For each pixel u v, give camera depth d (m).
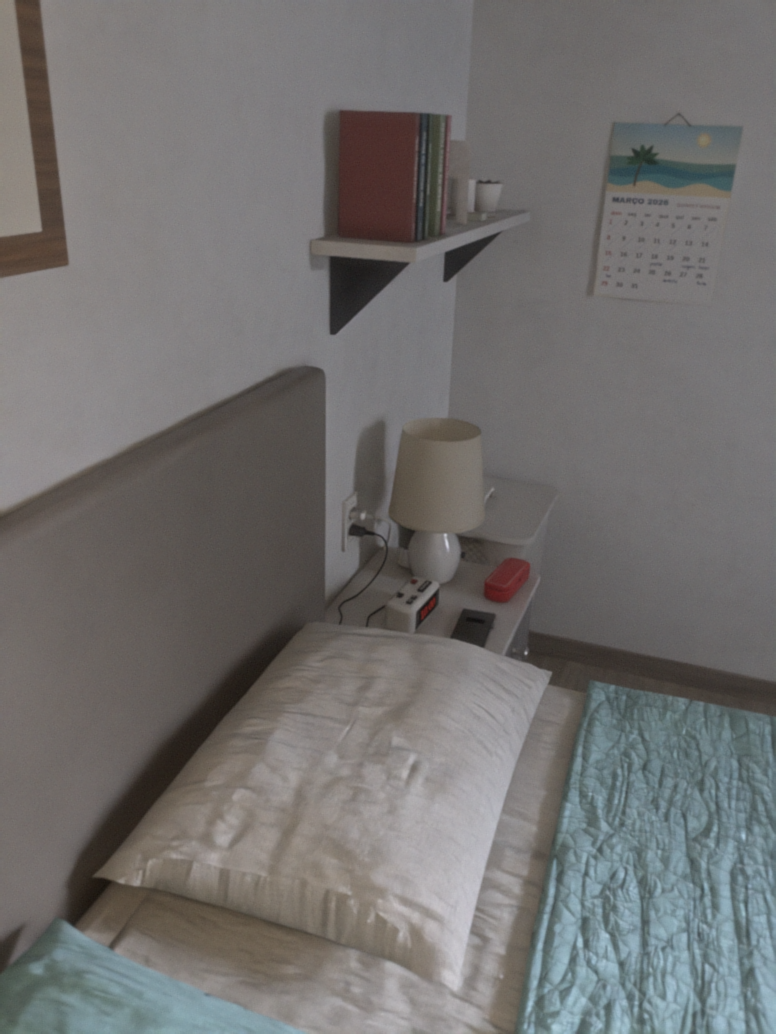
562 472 2.585
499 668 1.438
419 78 1.948
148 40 1.075
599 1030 0.983
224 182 1.287
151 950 1.071
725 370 2.324
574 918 1.122
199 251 1.257
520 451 2.605
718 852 1.234
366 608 1.949
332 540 1.934
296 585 1.618
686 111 2.136
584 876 1.186
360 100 1.679
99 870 1.101
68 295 1.020
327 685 1.328
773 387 2.299
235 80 1.268
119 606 1.104
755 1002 1.022
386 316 2.010
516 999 1.027
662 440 2.449
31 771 0.998
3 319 0.934
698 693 2.661
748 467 2.396
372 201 1.573
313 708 1.276
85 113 0.995
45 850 1.048
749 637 2.574
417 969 0.982
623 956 1.073
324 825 1.079
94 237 1.045
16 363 0.962
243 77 1.286
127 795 1.198
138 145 1.091
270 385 1.456
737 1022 0.998
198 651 1.314
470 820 1.136
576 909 1.135
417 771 1.164
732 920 1.128
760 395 2.317
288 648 1.476
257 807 1.110
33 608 0.954
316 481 1.622
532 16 2.174
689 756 1.423
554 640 2.792
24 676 0.960
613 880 1.182
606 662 2.757
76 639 1.034
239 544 1.379
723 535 2.489
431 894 1.022
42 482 1.033
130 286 1.124
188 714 1.319
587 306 2.385
